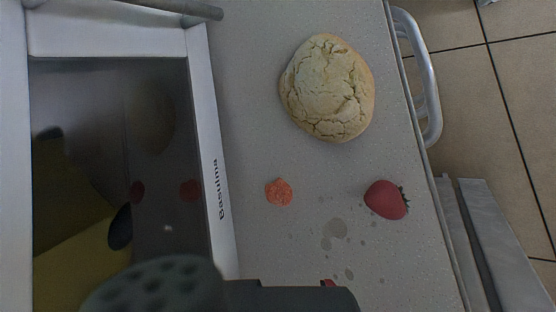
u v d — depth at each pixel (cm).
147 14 28.4
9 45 18.4
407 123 26.7
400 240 26.9
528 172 88.4
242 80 35.4
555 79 86.2
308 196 30.9
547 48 87.1
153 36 28.5
